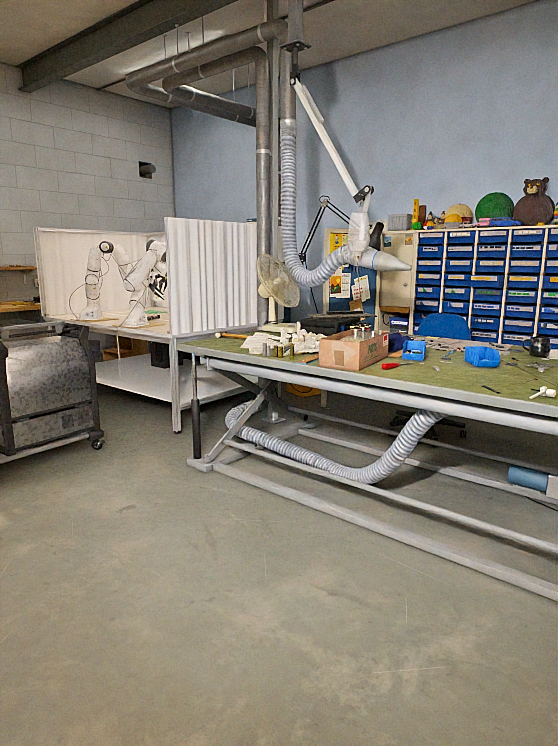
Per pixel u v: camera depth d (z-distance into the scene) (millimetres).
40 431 3228
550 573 2164
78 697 1553
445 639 1789
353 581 2110
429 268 4315
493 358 2485
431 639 1789
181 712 1502
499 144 4155
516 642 1775
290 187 3119
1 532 2487
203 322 3898
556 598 1982
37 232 4683
